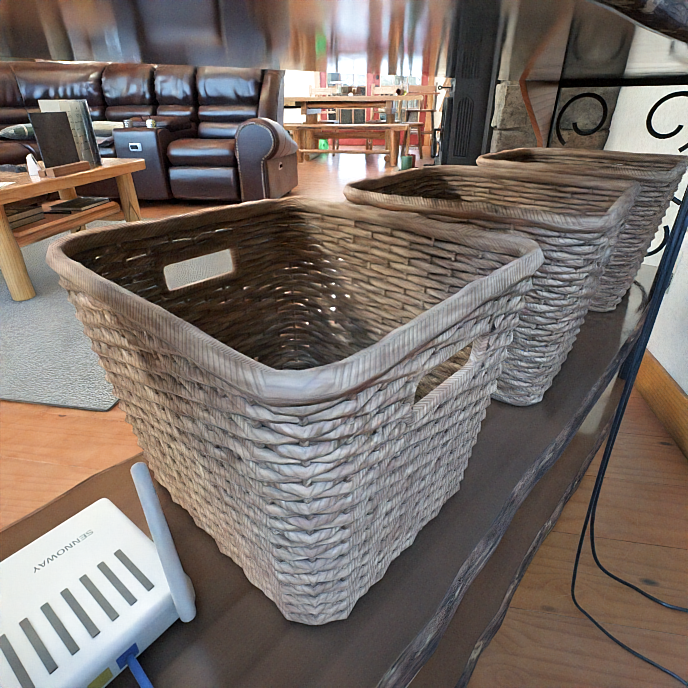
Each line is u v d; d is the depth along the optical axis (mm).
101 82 3763
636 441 1068
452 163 2246
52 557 348
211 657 315
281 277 543
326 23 192
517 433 522
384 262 459
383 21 189
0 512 902
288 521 248
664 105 1256
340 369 188
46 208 2248
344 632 329
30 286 1846
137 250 414
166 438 338
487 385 365
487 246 374
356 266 486
